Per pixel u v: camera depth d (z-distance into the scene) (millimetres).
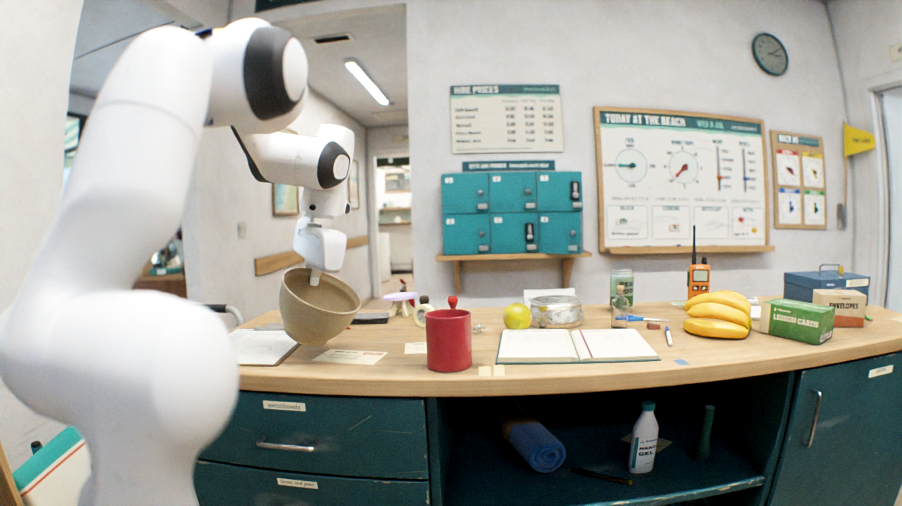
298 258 4100
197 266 2542
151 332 242
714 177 2546
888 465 764
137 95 298
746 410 949
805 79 2412
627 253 2521
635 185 2593
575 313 1111
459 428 1273
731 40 2436
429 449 842
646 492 870
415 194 2708
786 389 785
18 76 1072
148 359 234
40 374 237
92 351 232
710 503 1068
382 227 9817
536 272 2714
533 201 2420
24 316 251
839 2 2124
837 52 2340
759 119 2460
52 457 785
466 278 2746
